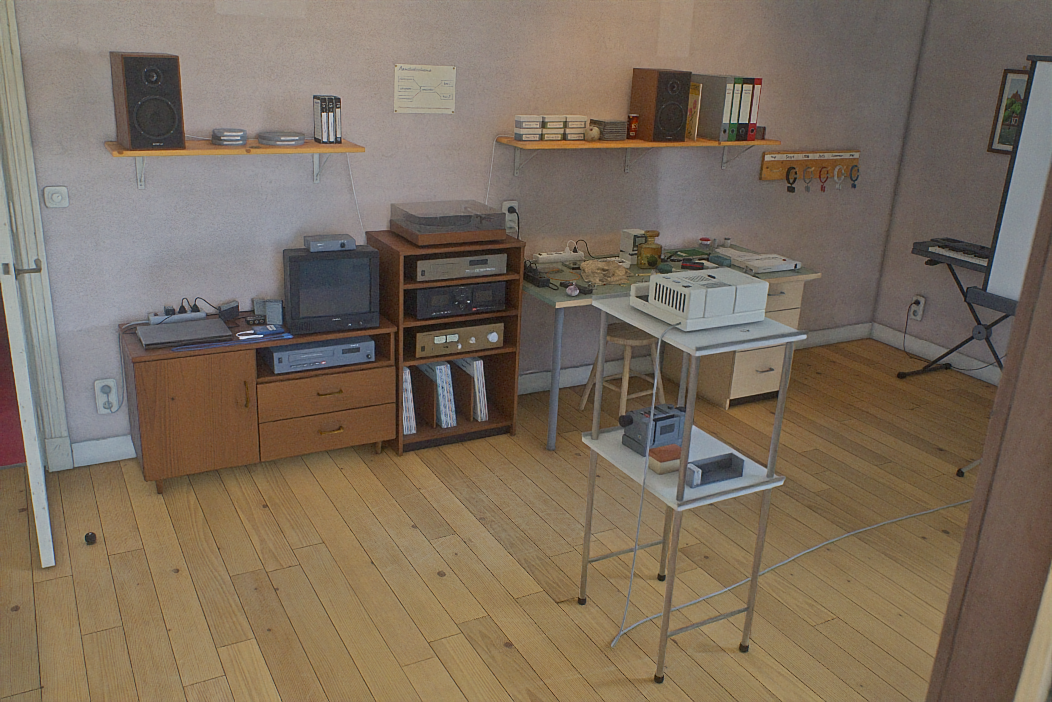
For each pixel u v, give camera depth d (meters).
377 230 4.225
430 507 3.702
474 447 4.252
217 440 3.680
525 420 4.574
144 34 3.512
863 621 3.110
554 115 4.348
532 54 4.331
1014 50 5.072
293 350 3.752
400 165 4.182
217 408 3.638
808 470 4.195
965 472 4.256
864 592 3.276
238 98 3.751
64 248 3.608
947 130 5.493
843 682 2.806
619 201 4.839
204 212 3.825
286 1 3.725
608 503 3.806
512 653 2.860
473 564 3.324
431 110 4.172
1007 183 3.993
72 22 3.385
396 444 4.132
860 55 5.355
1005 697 1.023
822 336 5.929
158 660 2.747
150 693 2.612
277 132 3.814
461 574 3.259
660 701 2.686
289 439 3.832
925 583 3.351
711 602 3.172
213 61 3.661
